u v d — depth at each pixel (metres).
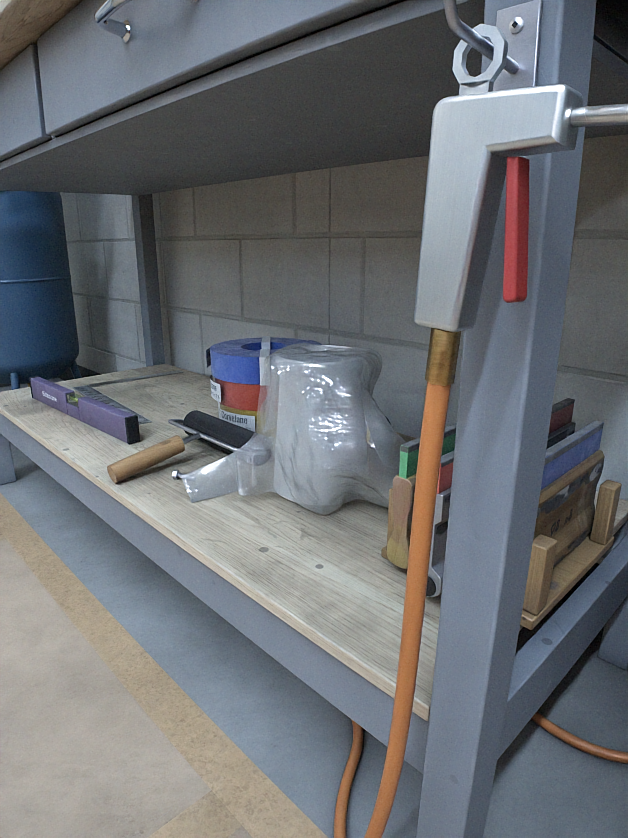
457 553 0.369
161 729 0.689
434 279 0.279
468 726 0.395
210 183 1.223
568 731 0.681
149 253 1.547
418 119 0.590
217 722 0.703
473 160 0.251
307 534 0.684
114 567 1.048
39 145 0.769
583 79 0.279
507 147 0.239
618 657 0.782
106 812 0.580
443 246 0.272
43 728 0.686
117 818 0.574
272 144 0.745
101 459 0.922
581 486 0.591
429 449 0.310
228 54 0.423
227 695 0.747
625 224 0.738
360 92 0.484
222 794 0.604
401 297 1.041
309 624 0.521
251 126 0.627
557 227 0.293
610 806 0.581
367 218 1.058
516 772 0.628
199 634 0.867
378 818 0.411
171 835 0.557
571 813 0.576
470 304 0.278
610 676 0.770
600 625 0.623
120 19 0.522
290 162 0.914
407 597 0.343
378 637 0.503
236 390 1.014
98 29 0.557
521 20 0.260
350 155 0.841
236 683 0.768
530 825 0.565
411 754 0.463
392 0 0.324
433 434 0.306
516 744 0.665
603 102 0.497
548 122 0.223
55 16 0.620
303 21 0.361
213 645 0.843
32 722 0.694
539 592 0.502
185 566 0.704
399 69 0.417
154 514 0.734
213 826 0.568
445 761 0.420
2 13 0.604
